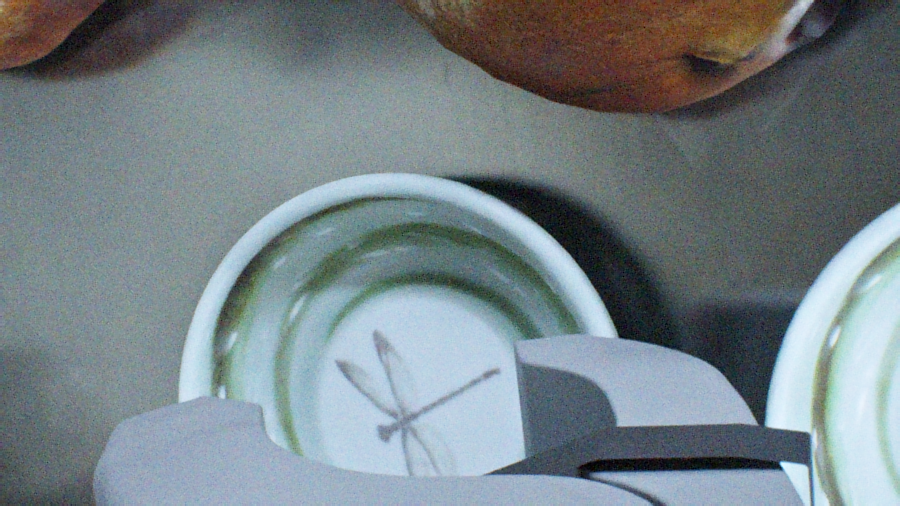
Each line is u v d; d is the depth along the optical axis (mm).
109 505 219
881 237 295
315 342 355
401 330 348
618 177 338
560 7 290
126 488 219
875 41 317
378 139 359
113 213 385
